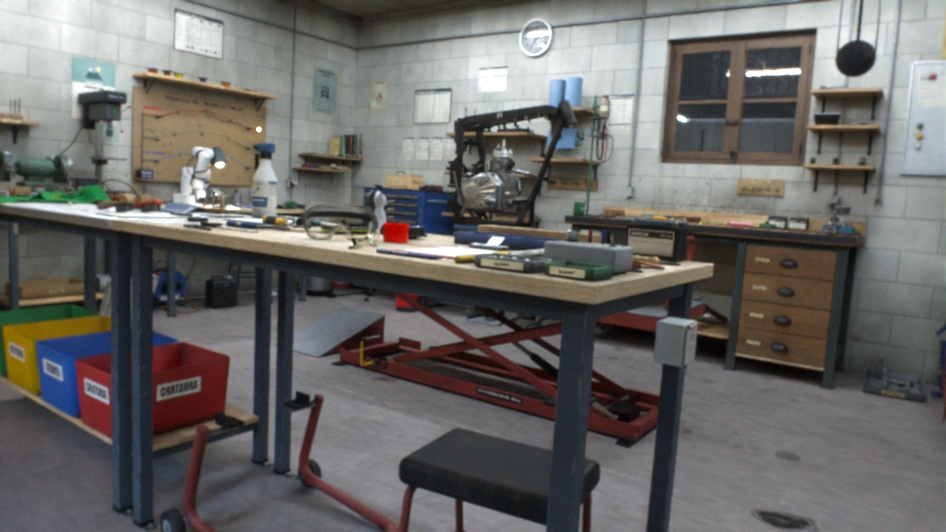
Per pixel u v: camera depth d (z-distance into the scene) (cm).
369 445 250.6
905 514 214.0
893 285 399.5
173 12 498.5
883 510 216.5
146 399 177.5
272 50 576.0
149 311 175.6
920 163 386.7
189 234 149.9
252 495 203.9
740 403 332.8
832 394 358.3
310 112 618.4
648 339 481.8
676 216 450.2
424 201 555.7
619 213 456.3
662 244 137.8
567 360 98.9
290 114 599.8
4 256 423.0
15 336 232.3
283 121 594.3
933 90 380.6
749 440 279.0
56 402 216.4
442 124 598.8
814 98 420.2
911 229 392.4
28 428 243.9
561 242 109.5
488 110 568.7
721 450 265.6
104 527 178.5
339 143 631.6
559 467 100.6
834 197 411.1
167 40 497.3
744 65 450.1
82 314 282.9
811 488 232.1
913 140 388.1
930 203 386.0
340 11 634.2
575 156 522.6
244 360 360.1
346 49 646.0
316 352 380.6
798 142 433.5
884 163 399.0
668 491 141.6
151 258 174.5
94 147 462.5
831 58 413.0
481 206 321.9
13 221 223.6
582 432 100.4
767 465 251.9
